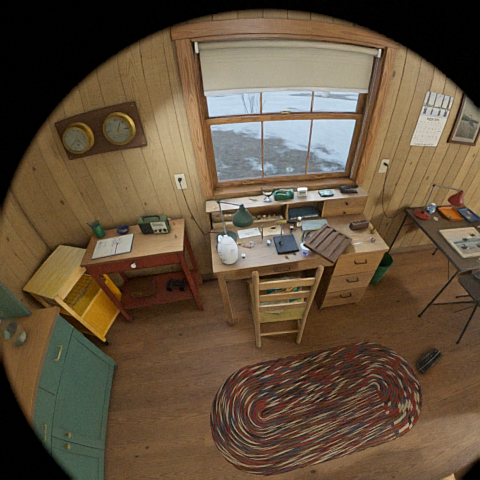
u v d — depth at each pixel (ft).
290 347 6.739
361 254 5.665
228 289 8.043
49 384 3.650
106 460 4.841
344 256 5.604
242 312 7.469
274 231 6.059
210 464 4.943
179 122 4.536
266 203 5.887
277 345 6.776
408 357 6.512
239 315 7.400
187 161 5.190
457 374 6.135
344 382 6.098
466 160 6.332
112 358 6.462
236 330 7.073
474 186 7.178
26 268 5.081
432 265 8.795
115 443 5.103
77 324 6.190
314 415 5.603
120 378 6.113
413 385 5.991
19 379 3.247
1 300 3.567
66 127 3.955
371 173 6.278
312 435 5.322
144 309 7.523
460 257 5.775
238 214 4.758
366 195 6.178
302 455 5.058
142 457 4.960
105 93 3.779
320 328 7.120
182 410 5.667
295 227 6.179
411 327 7.120
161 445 5.148
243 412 5.650
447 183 6.929
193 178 5.525
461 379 6.038
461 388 5.880
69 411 4.024
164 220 5.538
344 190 6.171
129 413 5.563
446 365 6.321
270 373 6.257
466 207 7.326
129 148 4.692
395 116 5.136
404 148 5.824
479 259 5.620
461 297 7.830
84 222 5.735
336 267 5.881
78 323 6.079
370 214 7.420
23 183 4.505
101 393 5.245
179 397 5.864
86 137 4.079
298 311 5.774
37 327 3.897
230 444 5.200
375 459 4.964
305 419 5.548
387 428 5.360
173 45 3.459
